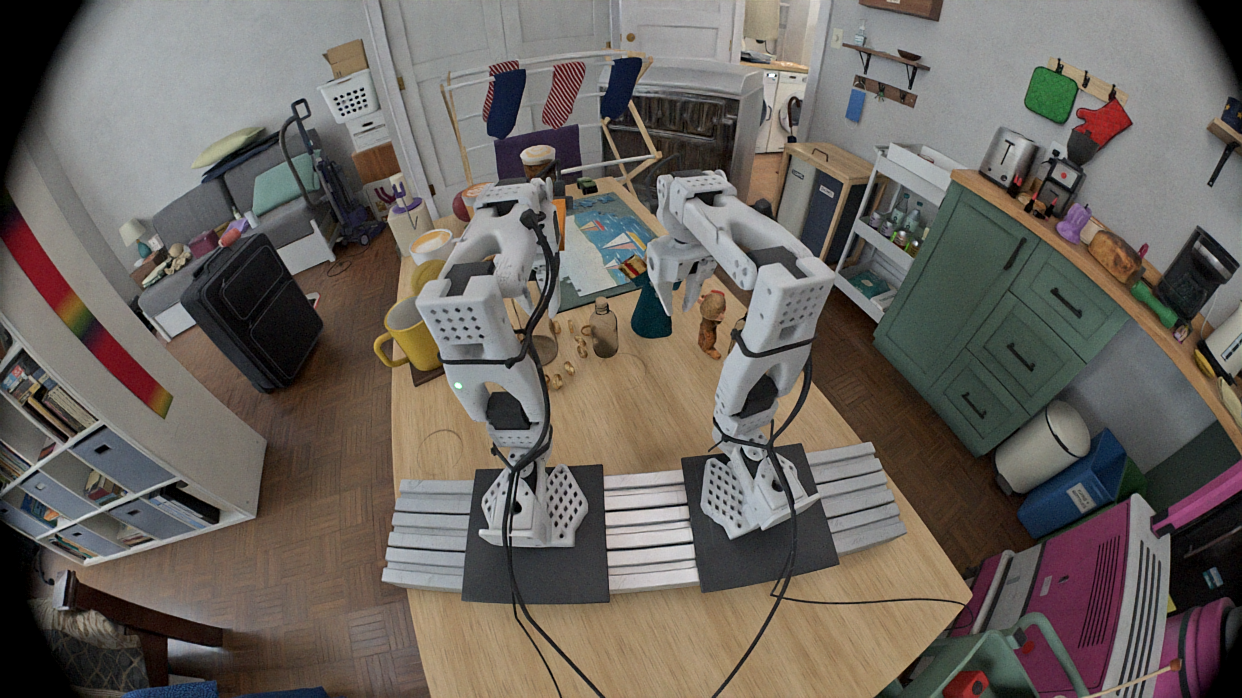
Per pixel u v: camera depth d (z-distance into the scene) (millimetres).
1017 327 861
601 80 1553
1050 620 382
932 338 1208
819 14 1419
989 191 795
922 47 1068
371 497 1092
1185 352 350
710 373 538
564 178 1611
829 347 1568
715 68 1458
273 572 845
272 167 1896
